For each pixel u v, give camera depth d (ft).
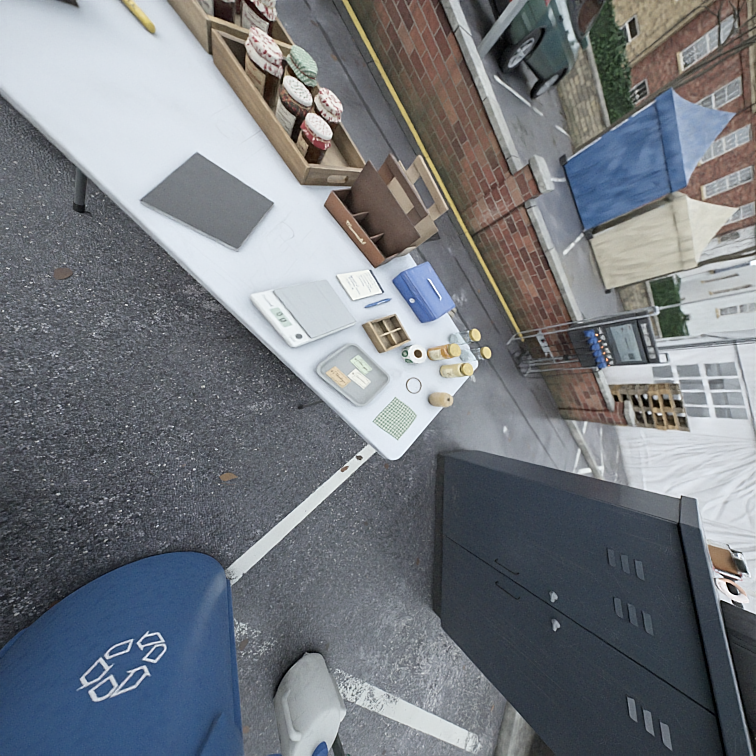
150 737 1.336
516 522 4.193
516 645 3.806
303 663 3.440
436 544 5.527
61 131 1.202
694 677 2.505
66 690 1.486
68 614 2.068
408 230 2.151
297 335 1.705
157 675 1.621
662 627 2.732
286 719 2.839
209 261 1.523
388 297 2.488
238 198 1.661
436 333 2.917
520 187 7.006
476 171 7.450
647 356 7.316
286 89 1.679
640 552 2.984
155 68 1.494
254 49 1.596
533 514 4.010
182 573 2.559
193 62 1.638
